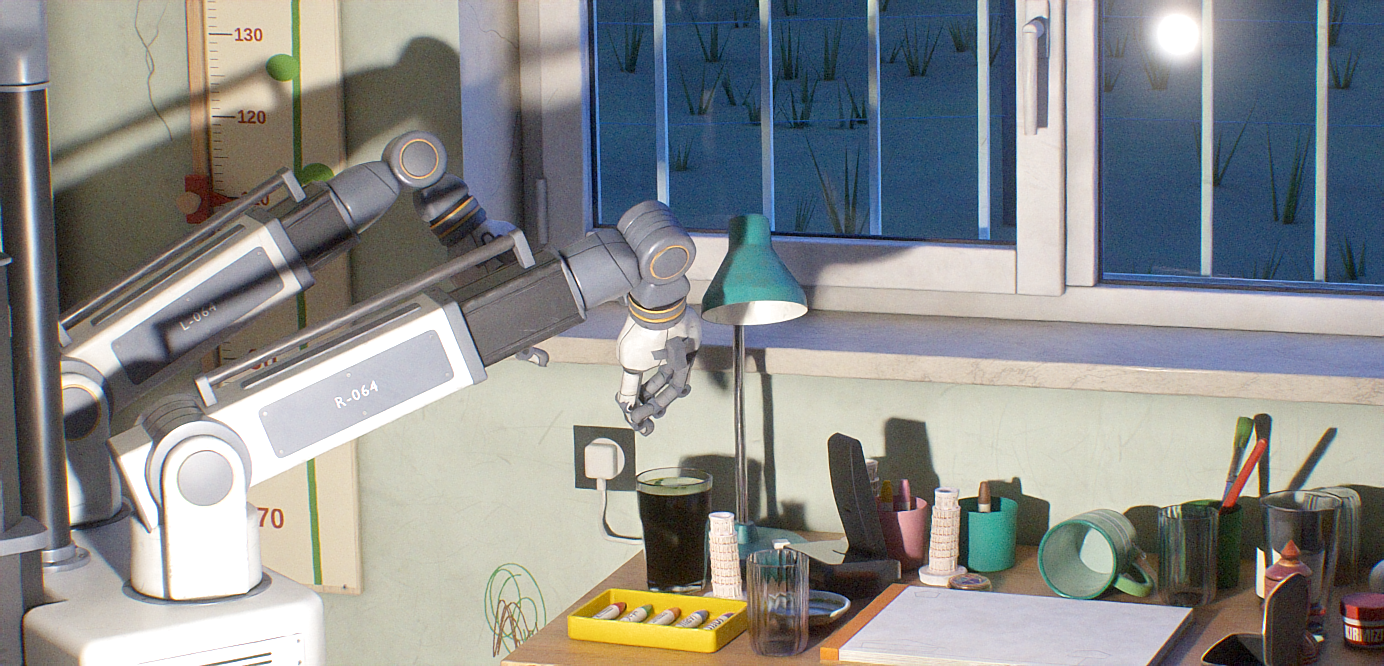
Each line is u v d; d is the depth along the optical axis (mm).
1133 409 4086
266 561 4459
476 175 4326
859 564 3935
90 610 3482
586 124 4422
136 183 4427
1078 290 4275
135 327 3795
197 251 3859
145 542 3507
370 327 3565
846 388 4189
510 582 4375
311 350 3566
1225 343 4151
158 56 4382
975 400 4143
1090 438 4109
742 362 4065
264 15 4311
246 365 3532
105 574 3608
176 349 3817
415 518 4398
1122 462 4102
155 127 4403
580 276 3594
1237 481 3917
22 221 3559
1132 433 4092
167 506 3455
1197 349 4122
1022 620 3798
